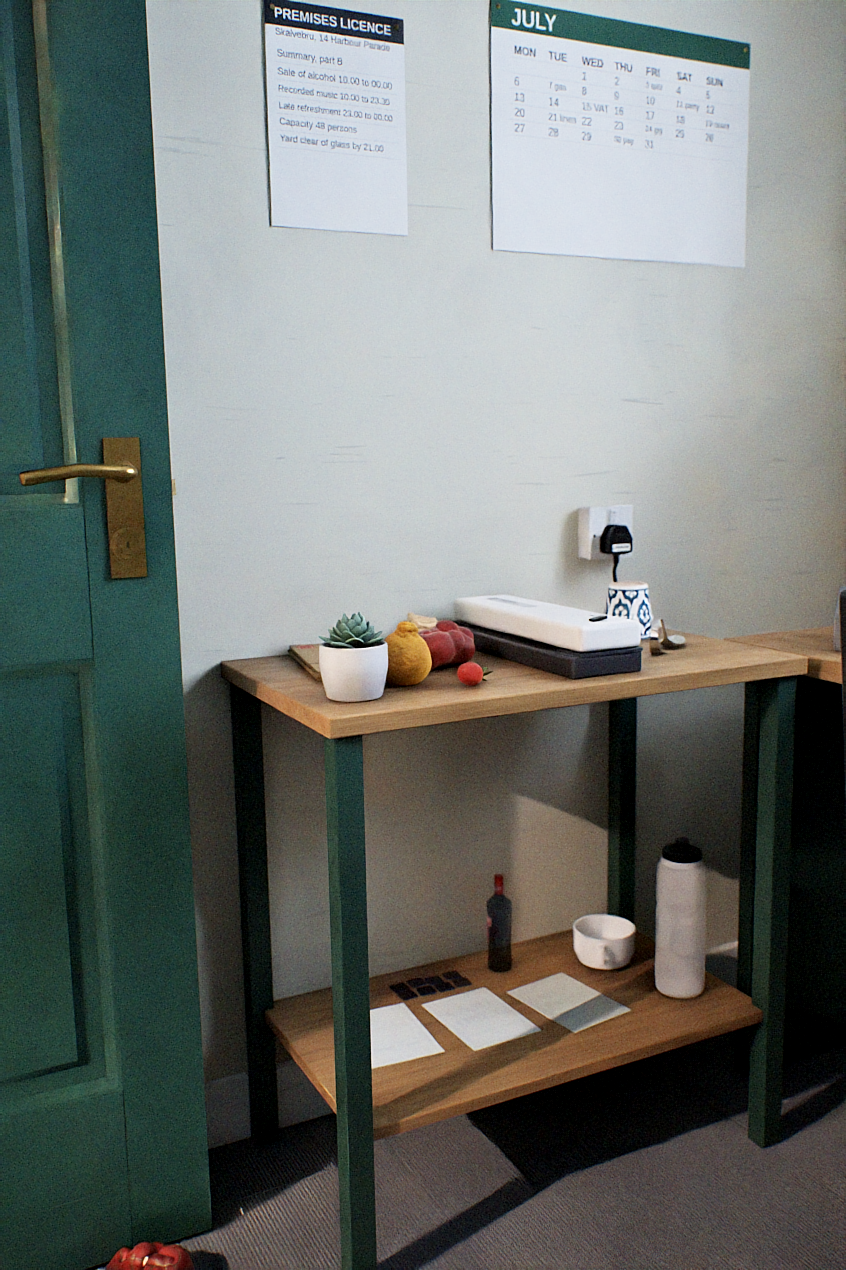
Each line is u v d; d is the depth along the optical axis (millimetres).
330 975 1811
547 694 1414
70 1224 1460
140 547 1374
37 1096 1428
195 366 1584
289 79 1584
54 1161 1439
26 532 1320
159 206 1533
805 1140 1735
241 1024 1753
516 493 1842
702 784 2105
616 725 1952
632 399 1918
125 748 1407
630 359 1905
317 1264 1490
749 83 1937
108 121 1299
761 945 1677
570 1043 1604
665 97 1862
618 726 1947
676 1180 1647
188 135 1537
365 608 1750
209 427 1604
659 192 1882
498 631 1696
